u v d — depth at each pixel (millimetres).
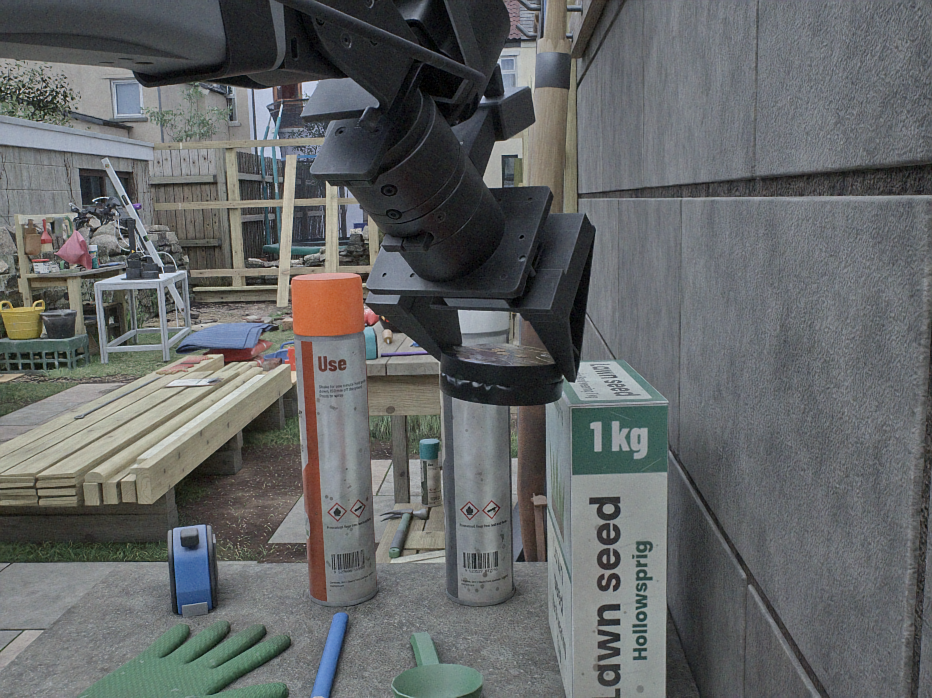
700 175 650
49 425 3693
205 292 10910
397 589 868
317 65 386
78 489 2994
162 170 11456
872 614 344
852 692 366
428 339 587
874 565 341
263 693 674
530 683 692
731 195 570
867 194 349
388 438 4375
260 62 359
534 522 1028
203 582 827
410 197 458
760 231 491
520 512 1036
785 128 440
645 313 942
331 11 286
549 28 933
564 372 566
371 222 10710
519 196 523
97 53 320
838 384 376
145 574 921
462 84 454
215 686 690
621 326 1164
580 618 621
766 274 481
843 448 371
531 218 510
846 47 358
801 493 428
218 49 343
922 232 295
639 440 601
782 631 476
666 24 782
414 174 449
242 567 932
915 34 296
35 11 284
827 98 380
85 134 8946
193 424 3557
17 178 7830
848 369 364
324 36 378
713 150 606
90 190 10636
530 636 767
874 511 340
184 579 823
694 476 692
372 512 849
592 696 631
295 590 872
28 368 6621
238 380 4480
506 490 822
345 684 699
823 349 393
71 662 745
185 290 7640
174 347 7483
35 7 283
